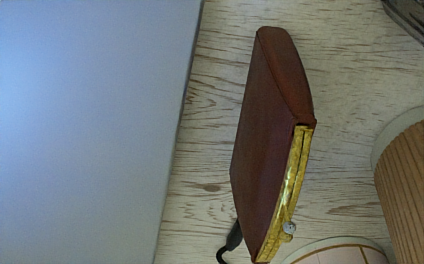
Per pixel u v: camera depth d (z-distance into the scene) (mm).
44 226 265
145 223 268
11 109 213
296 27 224
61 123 220
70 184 245
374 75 244
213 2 213
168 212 298
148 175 245
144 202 257
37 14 185
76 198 252
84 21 189
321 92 249
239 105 250
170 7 188
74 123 221
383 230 328
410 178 221
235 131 261
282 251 333
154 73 207
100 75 205
